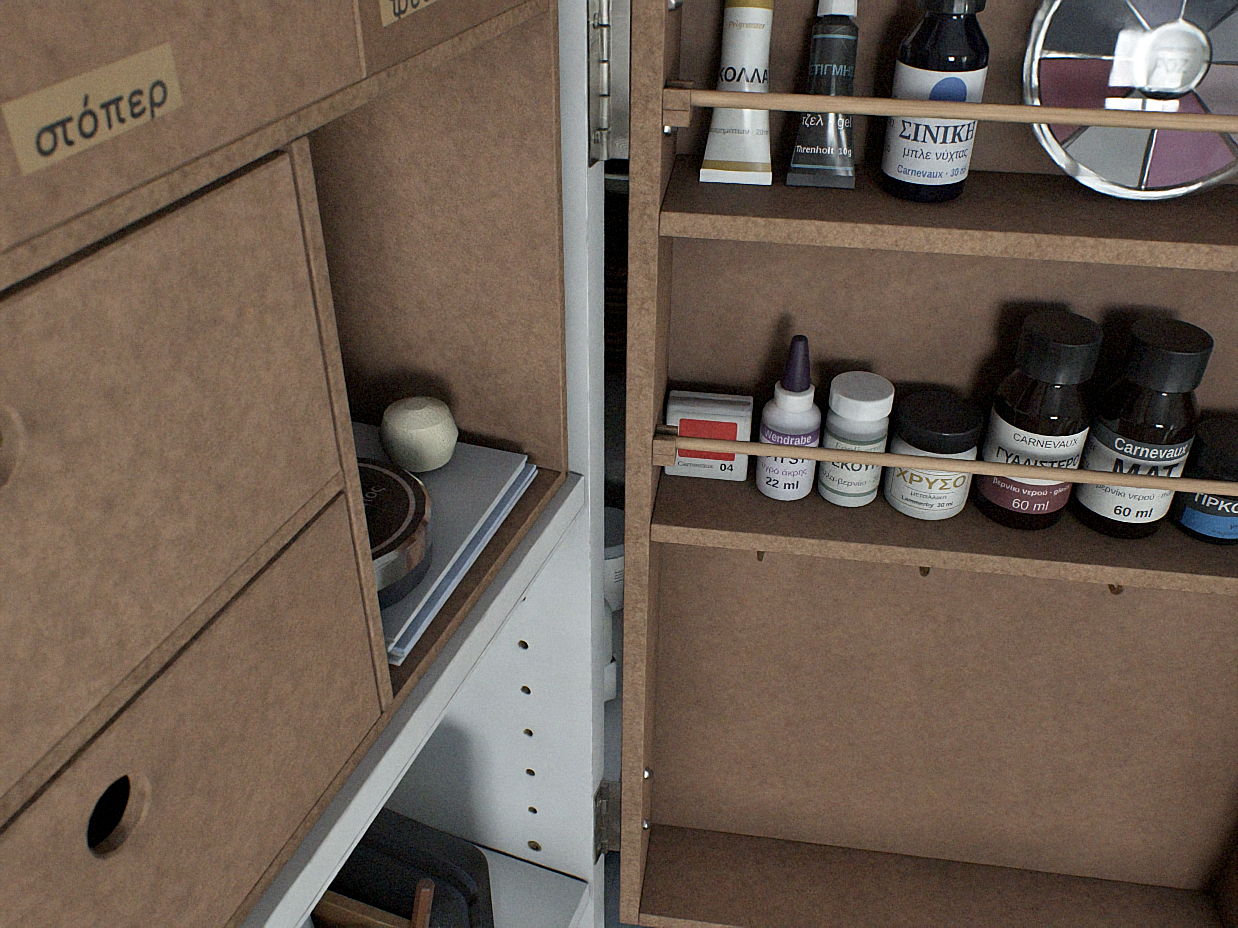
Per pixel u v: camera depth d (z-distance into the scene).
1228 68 0.409
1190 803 0.649
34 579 0.206
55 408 0.202
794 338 0.485
